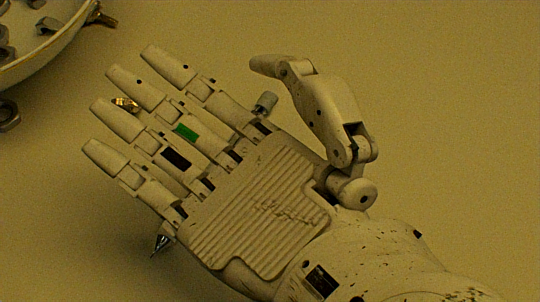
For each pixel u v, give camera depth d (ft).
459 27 2.362
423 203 2.116
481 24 2.368
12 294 2.004
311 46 2.331
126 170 1.757
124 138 1.765
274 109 2.239
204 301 1.999
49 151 2.181
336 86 1.514
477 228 2.085
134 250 2.058
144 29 2.357
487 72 2.294
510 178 2.148
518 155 2.178
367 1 2.403
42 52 1.973
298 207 1.530
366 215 1.533
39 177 2.147
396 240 1.377
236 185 1.638
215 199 1.653
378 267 1.296
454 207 2.111
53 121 2.222
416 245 1.412
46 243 2.065
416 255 1.337
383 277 1.274
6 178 2.146
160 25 2.363
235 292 2.010
